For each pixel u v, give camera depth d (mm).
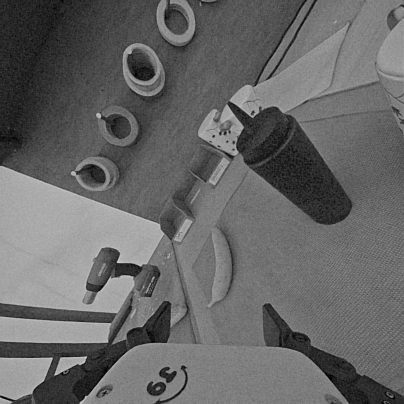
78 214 914
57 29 376
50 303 1058
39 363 1220
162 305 128
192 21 450
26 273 925
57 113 442
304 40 444
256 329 224
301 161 125
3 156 428
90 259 1052
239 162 460
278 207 283
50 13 347
